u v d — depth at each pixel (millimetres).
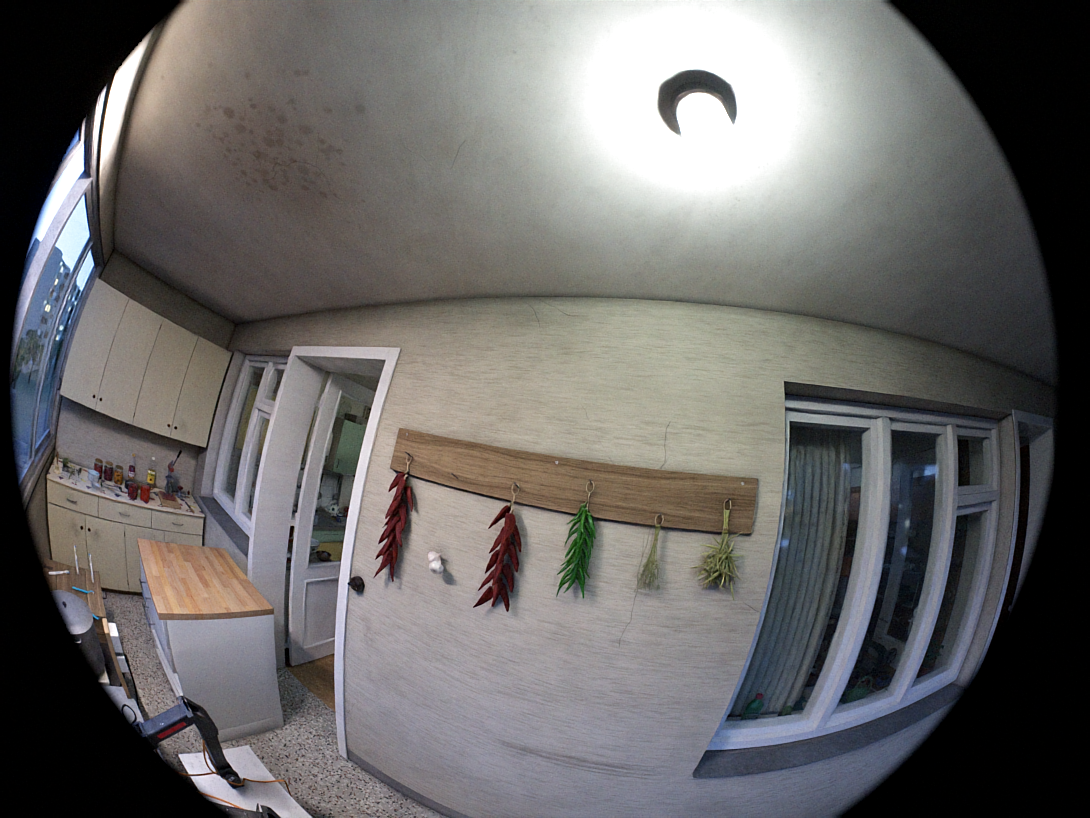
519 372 1185
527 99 493
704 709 614
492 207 831
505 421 1140
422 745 771
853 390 800
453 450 1141
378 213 888
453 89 475
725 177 561
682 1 221
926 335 664
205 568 964
